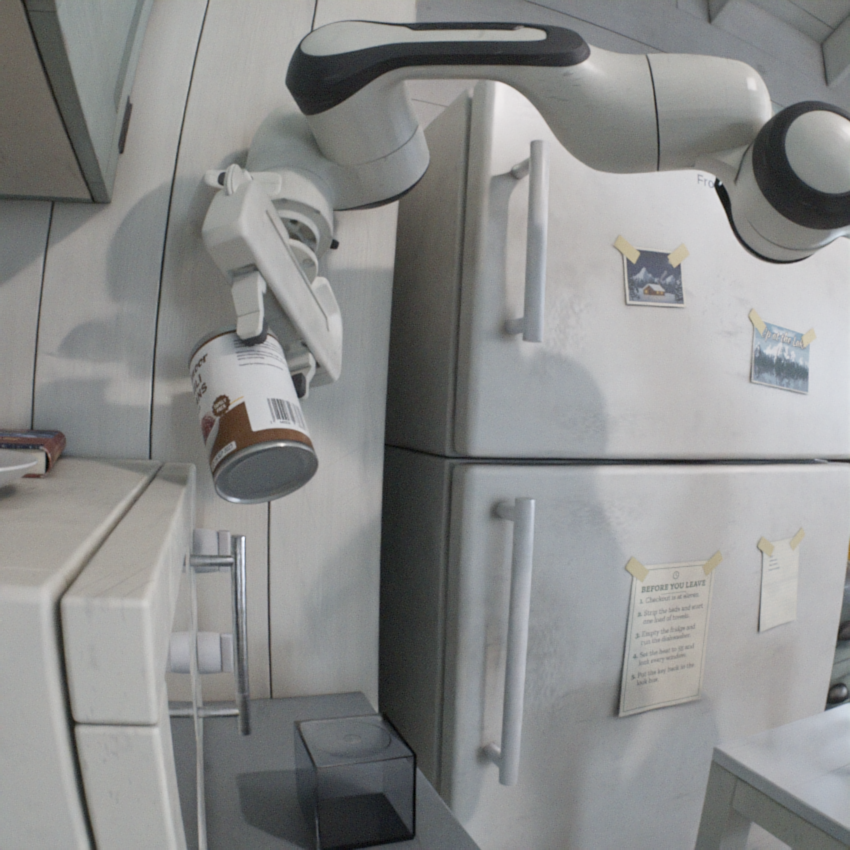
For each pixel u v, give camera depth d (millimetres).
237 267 460
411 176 599
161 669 204
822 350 998
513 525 704
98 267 598
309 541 702
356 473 725
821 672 1033
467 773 737
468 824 738
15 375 563
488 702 747
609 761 830
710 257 883
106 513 296
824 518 1011
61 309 583
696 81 497
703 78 497
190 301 643
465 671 734
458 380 764
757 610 944
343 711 666
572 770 803
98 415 603
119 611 175
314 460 459
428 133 907
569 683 796
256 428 422
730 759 565
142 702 177
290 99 678
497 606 749
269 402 438
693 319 869
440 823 468
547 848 791
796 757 552
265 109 667
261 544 680
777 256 573
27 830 158
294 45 676
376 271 730
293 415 447
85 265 592
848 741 572
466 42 486
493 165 736
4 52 283
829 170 429
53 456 413
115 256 606
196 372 457
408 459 908
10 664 161
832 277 1012
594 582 807
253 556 676
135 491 384
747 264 917
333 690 714
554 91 504
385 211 732
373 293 729
